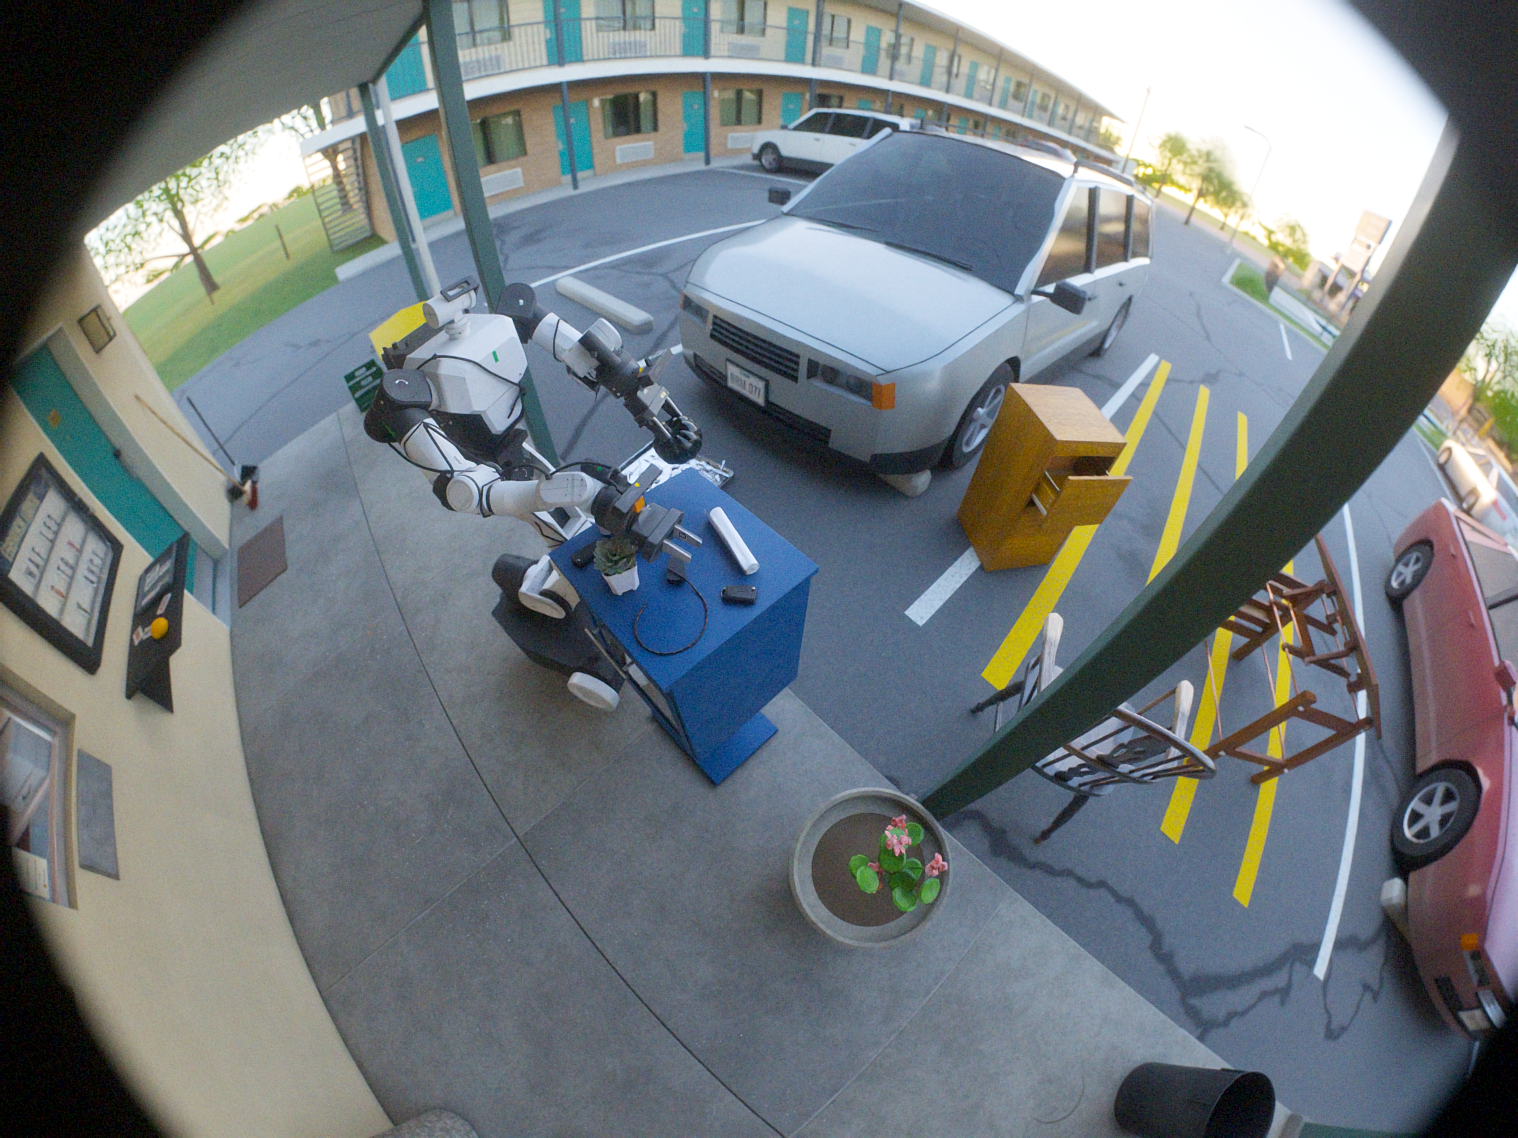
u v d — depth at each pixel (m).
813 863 1.287
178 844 0.840
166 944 0.555
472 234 1.419
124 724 0.806
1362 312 0.213
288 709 1.704
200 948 0.680
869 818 1.366
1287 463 0.323
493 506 0.898
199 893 0.818
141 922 0.505
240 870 1.096
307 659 1.864
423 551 2.292
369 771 1.623
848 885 1.254
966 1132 1.074
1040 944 1.463
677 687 0.962
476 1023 1.174
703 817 1.698
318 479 2.616
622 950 1.406
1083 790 1.362
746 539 1.118
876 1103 1.152
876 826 1.353
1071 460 2.081
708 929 1.477
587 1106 1.074
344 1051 0.957
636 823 1.664
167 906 0.644
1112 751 1.083
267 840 1.349
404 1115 0.895
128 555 1.102
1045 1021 1.296
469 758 1.728
